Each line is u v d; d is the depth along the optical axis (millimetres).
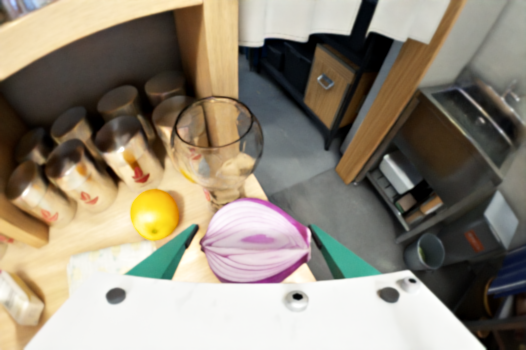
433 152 700
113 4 97
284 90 1621
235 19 155
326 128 1242
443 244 940
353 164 1093
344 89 992
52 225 239
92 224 268
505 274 560
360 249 1030
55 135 220
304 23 276
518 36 419
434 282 955
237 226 150
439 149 672
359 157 1032
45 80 218
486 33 525
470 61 672
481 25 465
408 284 53
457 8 357
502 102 595
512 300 485
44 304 192
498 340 423
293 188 1174
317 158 1297
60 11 77
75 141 217
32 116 241
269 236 148
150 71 328
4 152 178
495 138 676
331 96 1099
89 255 236
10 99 191
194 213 298
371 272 101
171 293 52
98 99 309
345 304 51
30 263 215
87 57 240
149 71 327
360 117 1076
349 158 1104
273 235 148
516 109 564
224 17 149
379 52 888
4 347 135
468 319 644
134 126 236
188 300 51
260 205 145
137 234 272
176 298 51
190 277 253
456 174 638
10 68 78
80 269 224
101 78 283
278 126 1402
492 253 854
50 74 217
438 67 596
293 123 1432
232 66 196
